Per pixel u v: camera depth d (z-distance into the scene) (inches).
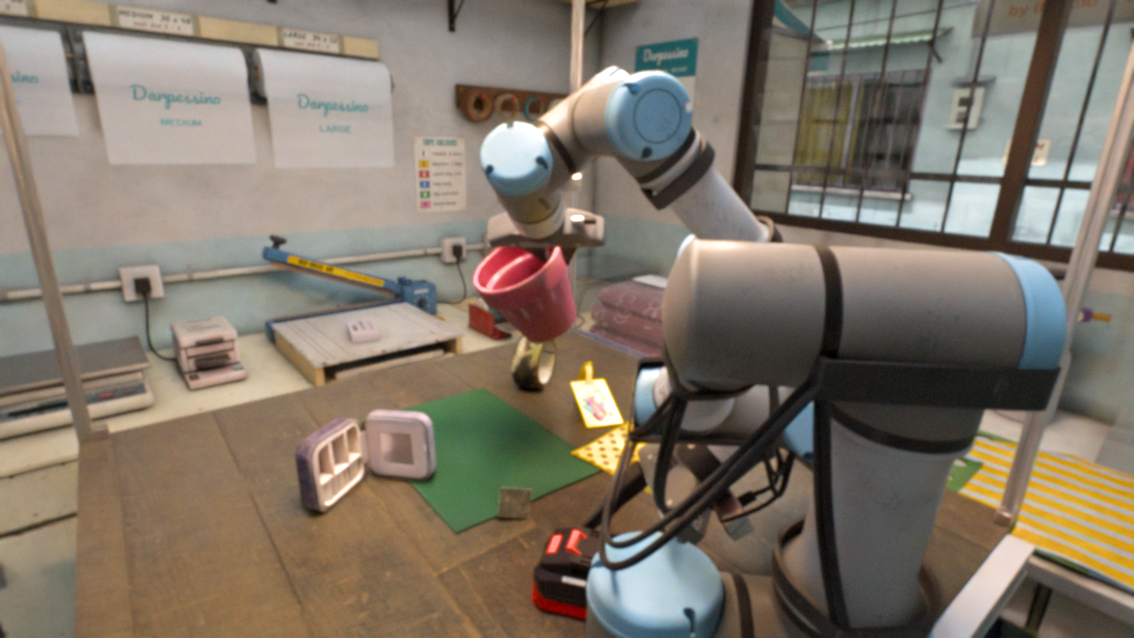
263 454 35.17
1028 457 29.77
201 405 51.15
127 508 29.78
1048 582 33.94
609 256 99.93
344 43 68.22
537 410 41.98
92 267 58.58
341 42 67.96
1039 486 41.79
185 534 27.99
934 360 10.38
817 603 12.99
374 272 78.09
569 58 90.39
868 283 10.50
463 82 79.86
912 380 10.40
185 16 58.06
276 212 68.44
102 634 22.32
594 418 40.16
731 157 78.48
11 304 55.30
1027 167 56.12
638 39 87.30
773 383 11.45
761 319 10.57
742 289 10.66
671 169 17.68
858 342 10.44
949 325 10.20
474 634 22.83
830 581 12.04
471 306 72.79
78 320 58.87
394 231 78.54
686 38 80.81
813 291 10.53
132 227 59.91
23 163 31.05
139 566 25.85
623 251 97.14
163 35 57.83
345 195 73.16
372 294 78.66
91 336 59.87
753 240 19.41
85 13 53.32
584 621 23.60
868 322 10.36
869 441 11.49
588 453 36.04
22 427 44.60
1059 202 56.18
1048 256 55.02
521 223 23.45
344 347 58.28
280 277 70.47
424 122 77.60
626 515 30.42
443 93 78.36
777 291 10.59
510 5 81.67
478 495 31.51
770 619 14.30
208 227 64.31
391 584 25.25
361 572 25.89
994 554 28.46
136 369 51.19
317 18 66.35
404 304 73.91
